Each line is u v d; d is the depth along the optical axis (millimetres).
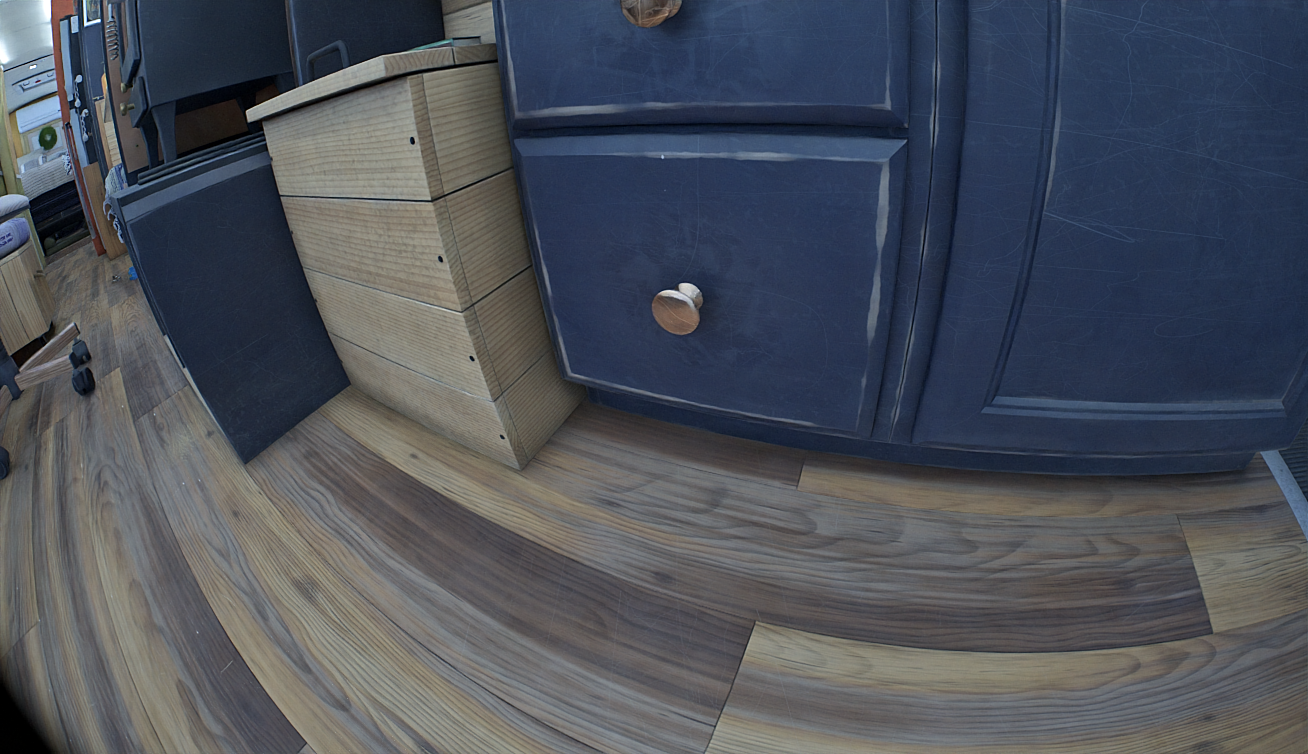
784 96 308
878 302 341
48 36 1164
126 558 219
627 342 445
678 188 363
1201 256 235
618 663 283
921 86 290
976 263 302
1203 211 225
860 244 329
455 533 397
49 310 638
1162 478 342
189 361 369
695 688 263
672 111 342
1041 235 284
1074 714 171
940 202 315
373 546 364
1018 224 281
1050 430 323
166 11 373
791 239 346
